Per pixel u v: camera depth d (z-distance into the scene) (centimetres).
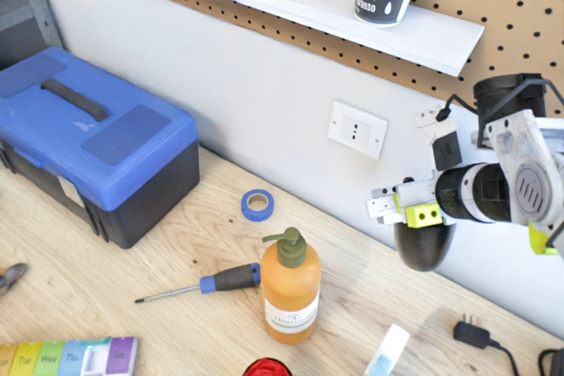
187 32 75.3
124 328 63.0
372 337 63.1
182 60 80.8
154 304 65.8
